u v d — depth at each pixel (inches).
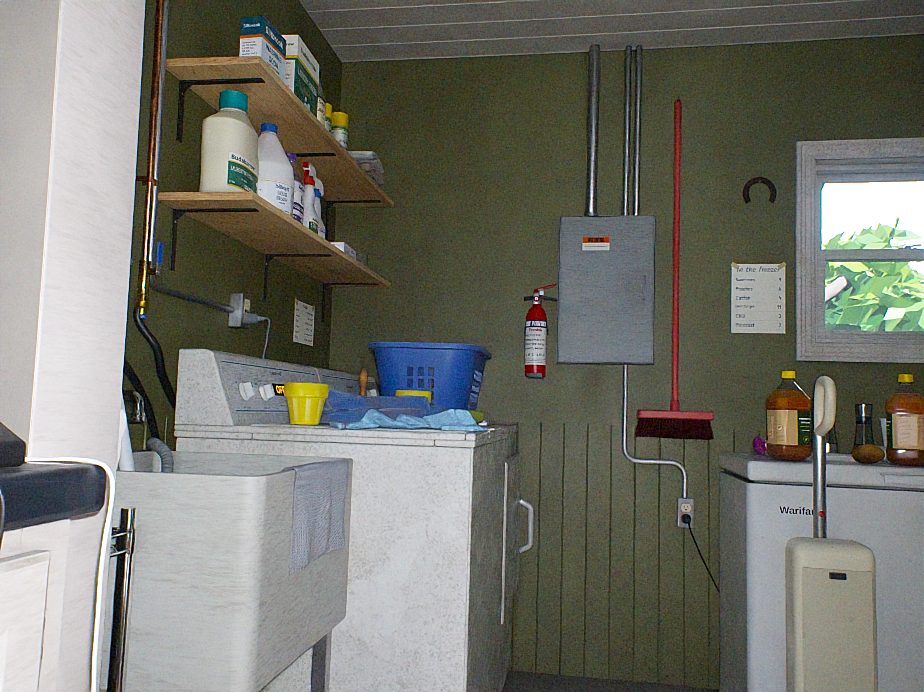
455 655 63.93
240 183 75.43
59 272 28.07
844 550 78.68
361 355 123.28
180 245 78.65
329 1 109.09
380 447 66.40
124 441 52.78
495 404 119.29
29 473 23.04
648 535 114.15
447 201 123.23
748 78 117.53
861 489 86.95
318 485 56.37
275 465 66.40
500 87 123.45
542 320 115.81
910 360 109.99
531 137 121.98
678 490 114.03
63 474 24.25
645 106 119.59
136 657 46.69
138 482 47.63
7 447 23.43
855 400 111.34
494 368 119.78
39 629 23.85
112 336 31.19
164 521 47.16
